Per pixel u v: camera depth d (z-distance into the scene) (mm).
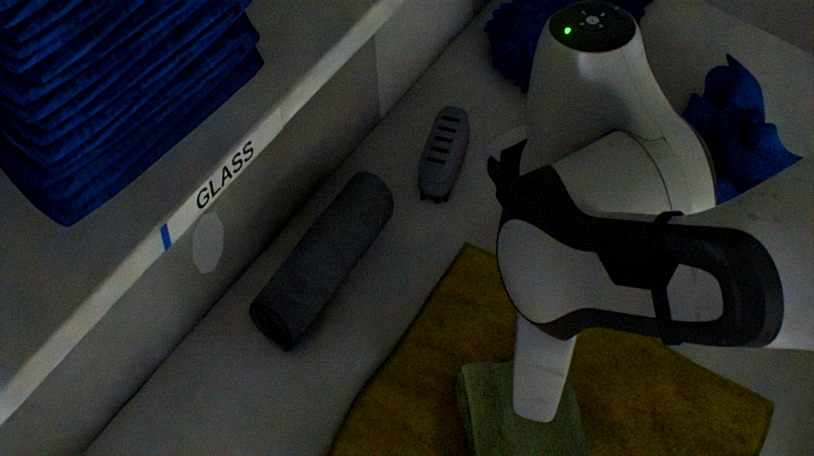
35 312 696
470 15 1586
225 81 804
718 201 1265
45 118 691
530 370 938
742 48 1508
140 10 714
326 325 1278
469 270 1303
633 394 1181
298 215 1385
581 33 832
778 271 632
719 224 661
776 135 1322
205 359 1262
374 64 1430
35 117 680
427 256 1328
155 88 747
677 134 818
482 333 1248
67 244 730
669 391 1178
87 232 735
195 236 1246
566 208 763
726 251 646
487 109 1473
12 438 1106
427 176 1352
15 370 669
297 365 1247
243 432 1199
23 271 718
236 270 1331
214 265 1292
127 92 729
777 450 1126
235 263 1325
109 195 747
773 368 1188
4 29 643
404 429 1180
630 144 812
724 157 1340
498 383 1166
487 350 1233
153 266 1205
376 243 1347
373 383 1218
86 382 1174
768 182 662
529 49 1459
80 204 733
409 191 1394
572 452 1112
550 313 786
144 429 1210
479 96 1489
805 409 1152
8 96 684
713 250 653
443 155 1367
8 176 771
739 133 1382
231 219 1292
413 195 1390
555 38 839
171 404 1228
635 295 713
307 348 1260
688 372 1190
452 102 1486
